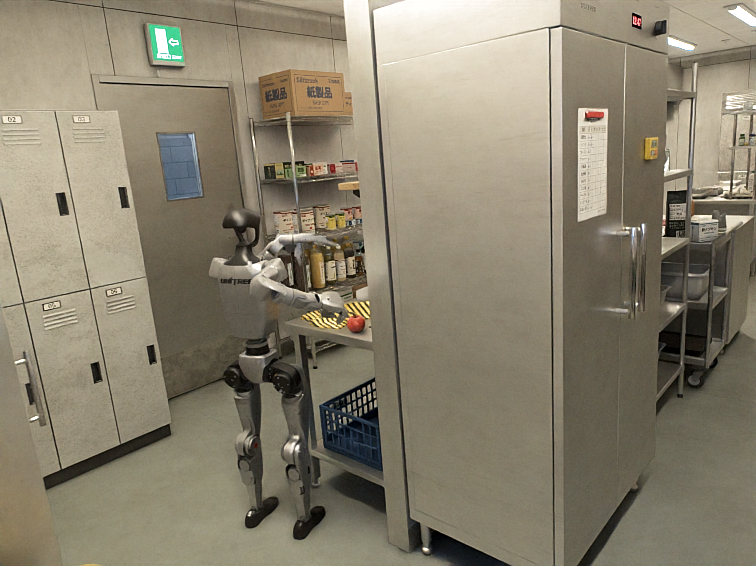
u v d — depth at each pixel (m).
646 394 2.158
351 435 2.397
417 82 1.641
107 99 3.255
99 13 3.176
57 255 2.658
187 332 3.775
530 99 1.426
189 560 2.172
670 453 2.635
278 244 2.279
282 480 2.670
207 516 2.439
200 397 3.729
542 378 1.579
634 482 2.145
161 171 3.537
